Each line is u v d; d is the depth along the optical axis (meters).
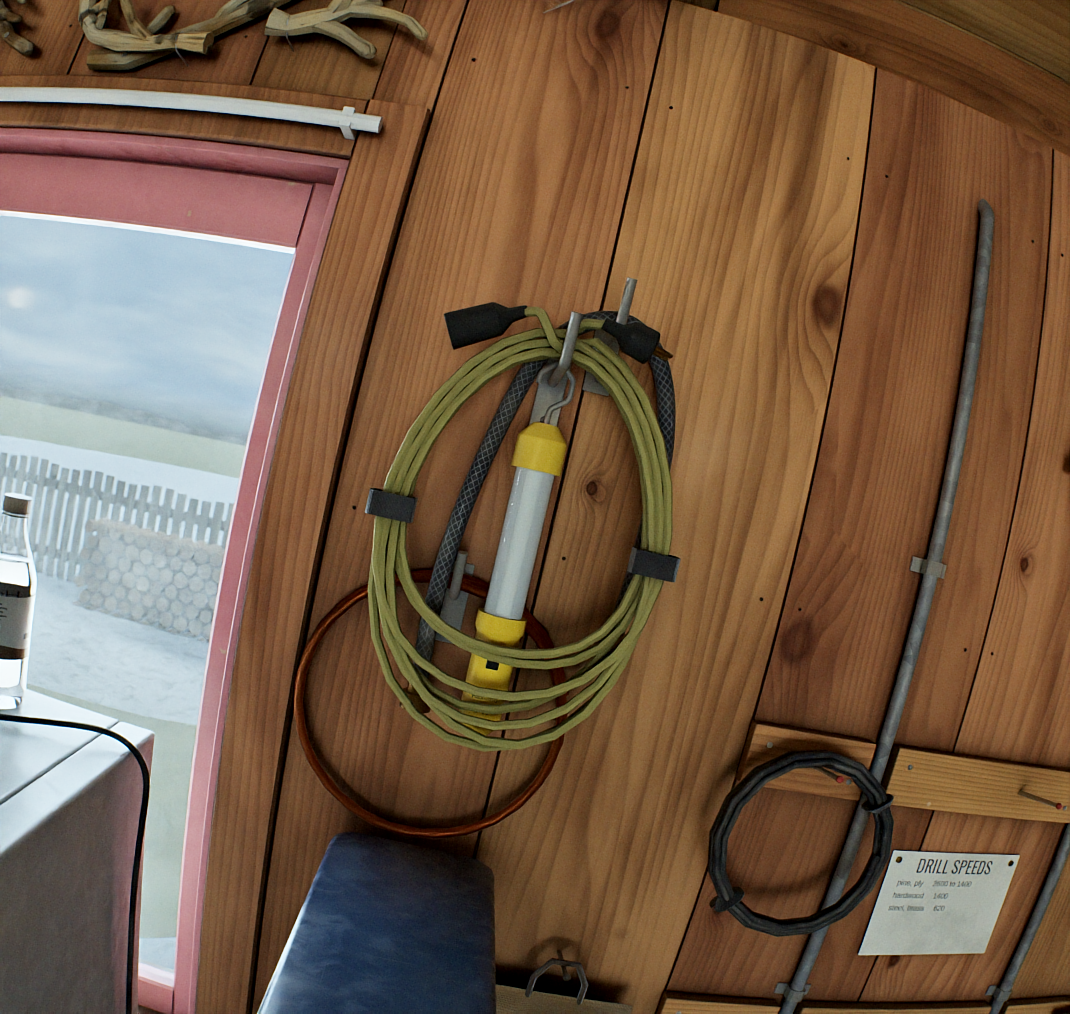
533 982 0.886
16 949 0.526
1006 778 0.927
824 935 0.933
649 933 0.942
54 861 0.597
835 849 0.945
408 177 0.854
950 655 0.934
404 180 0.853
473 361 0.772
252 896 0.901
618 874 0.934
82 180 0.915
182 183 0.922
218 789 0.890
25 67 0.836
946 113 0.888
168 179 0.921
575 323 0.728
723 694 0.924
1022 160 0.895
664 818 0.932
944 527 0.902
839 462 0.912
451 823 0.923
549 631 0.911
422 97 0.866
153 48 0.800
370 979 0.589
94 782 0.677
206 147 0.856
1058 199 0.901
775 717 0.929
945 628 0.931
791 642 0.924
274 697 0.886
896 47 0.952
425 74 0.864
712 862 0.855
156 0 0.840
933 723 0.939
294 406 0.866
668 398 0.836
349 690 0.908
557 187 0.879
